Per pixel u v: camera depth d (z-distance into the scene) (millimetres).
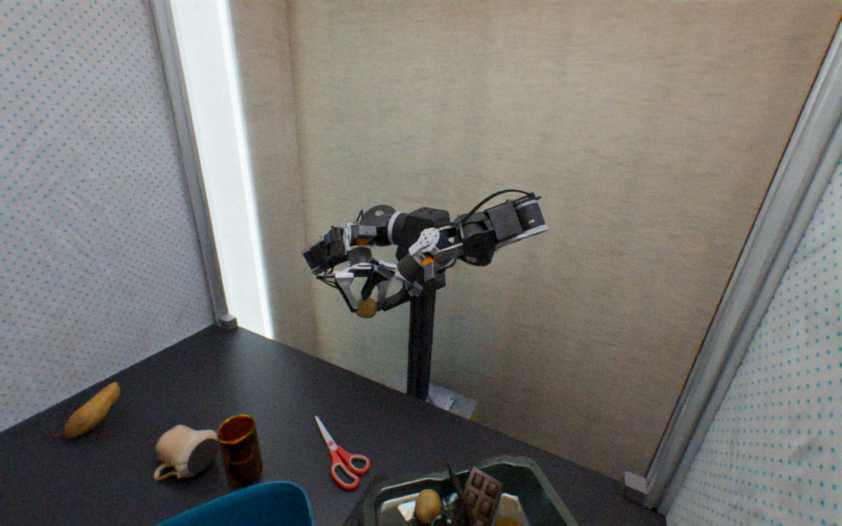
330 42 1213
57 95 732
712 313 968
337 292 1598
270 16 1200
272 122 1296
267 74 1237
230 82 1125
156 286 988
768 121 797
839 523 315
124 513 625
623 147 935
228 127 1187
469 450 785
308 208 1510
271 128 1298
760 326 506
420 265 725
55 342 813
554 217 1072
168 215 977
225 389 910
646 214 962
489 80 1028
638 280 1024
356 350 1668
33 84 698
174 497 656
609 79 901
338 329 1677
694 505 576
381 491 630
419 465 744
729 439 519
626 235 1000
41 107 715
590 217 1027
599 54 894
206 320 1150
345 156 1338
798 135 447
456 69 1059
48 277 778
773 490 405
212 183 1314
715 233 907
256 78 1202
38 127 717
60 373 833
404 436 809
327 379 965
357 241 823
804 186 448
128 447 743
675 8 805
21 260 735
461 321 1348
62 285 803
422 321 1094
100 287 869
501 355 1317
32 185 726
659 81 859
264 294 1436
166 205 967
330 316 1672
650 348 1071
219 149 1242
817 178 434
